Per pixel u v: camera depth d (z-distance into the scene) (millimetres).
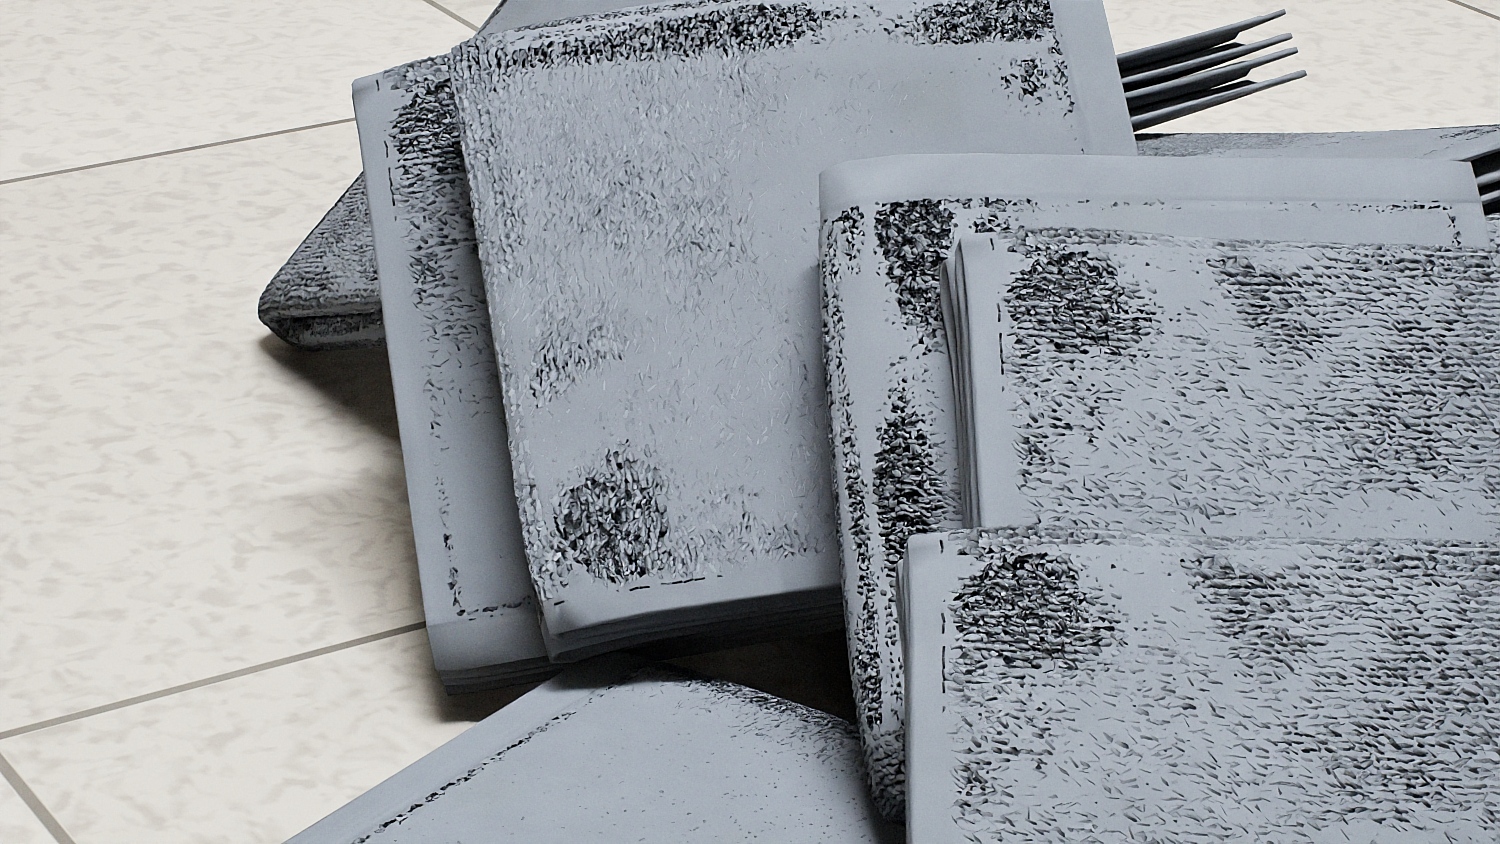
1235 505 684
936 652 635
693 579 740
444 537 779
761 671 801
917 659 634
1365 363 703
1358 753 625
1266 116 1158
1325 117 1158
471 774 712
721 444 752
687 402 755
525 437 751
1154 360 698
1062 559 646
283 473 894
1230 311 706
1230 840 616
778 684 795
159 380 946
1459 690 631
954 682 632
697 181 772
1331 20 1255
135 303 996
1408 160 760
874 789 682
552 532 743
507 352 758
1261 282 711
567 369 757
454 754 720
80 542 856
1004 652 635
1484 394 701
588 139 774
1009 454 684
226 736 770
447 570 776
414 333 796
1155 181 749
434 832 690
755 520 746
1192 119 1155
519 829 692
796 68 782
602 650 754
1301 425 694
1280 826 617
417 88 814
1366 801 620
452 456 785
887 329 725
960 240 709
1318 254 716
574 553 741
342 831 692
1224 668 634
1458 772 623
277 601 829
